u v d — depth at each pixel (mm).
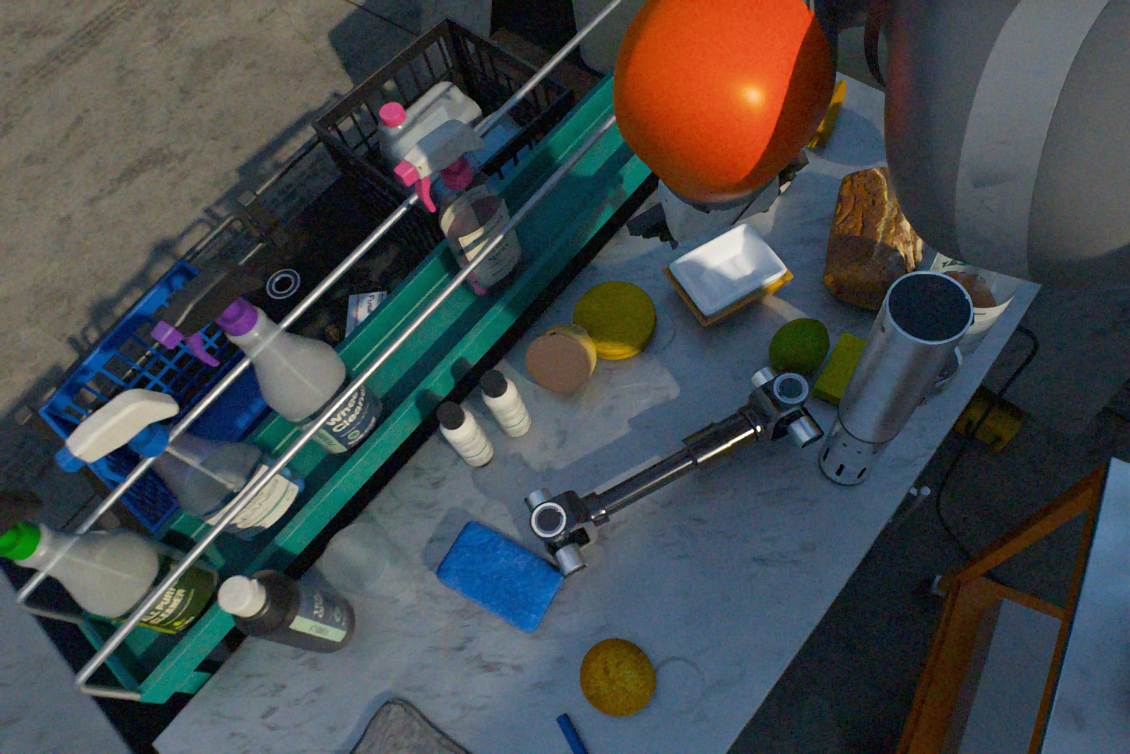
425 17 1850
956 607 1361
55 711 872
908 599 1583
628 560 810
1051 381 1294
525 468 873
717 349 902
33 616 931
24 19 3005
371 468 853
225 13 2800
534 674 775
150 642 810
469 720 765
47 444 2078
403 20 2613
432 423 1343
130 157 2532
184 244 2317
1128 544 815
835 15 444
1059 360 1267
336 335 1453
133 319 1196
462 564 799
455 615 812
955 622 1350
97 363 1180
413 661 798
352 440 836
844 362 845
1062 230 303
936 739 1273
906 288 535
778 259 885
